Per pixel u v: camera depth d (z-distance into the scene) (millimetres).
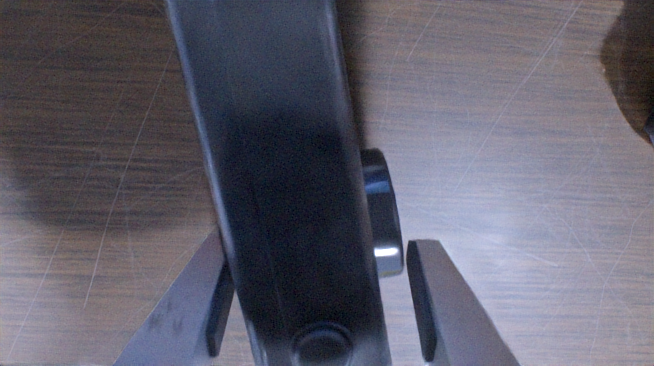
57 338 174
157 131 155
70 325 173
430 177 164
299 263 99
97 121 154
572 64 156
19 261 165
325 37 87
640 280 179
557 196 168
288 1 85
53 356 176
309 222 97
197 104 90
